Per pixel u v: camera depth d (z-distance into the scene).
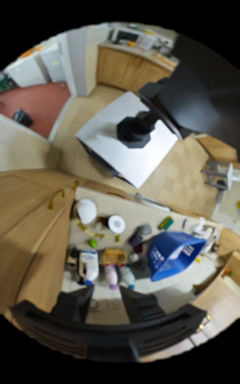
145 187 1.576
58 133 1.066
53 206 0.270
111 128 0.455
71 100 0.945
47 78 0.523
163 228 0.646
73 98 0.941
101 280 0.531
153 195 1.649
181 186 1.766
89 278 0.384
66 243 0.482
